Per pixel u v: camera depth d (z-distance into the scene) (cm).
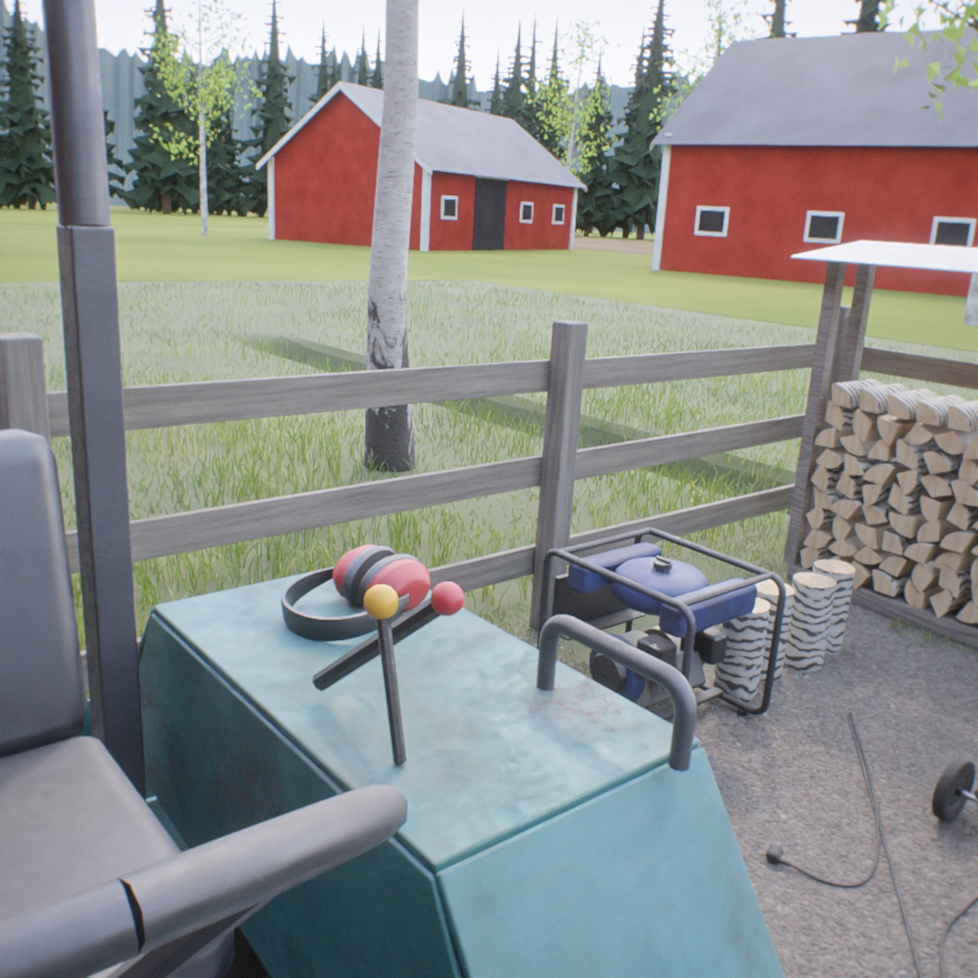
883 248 398.9
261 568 399.6
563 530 355.2
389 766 92.7
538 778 92.0
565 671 114.1
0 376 222.5
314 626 117.3
